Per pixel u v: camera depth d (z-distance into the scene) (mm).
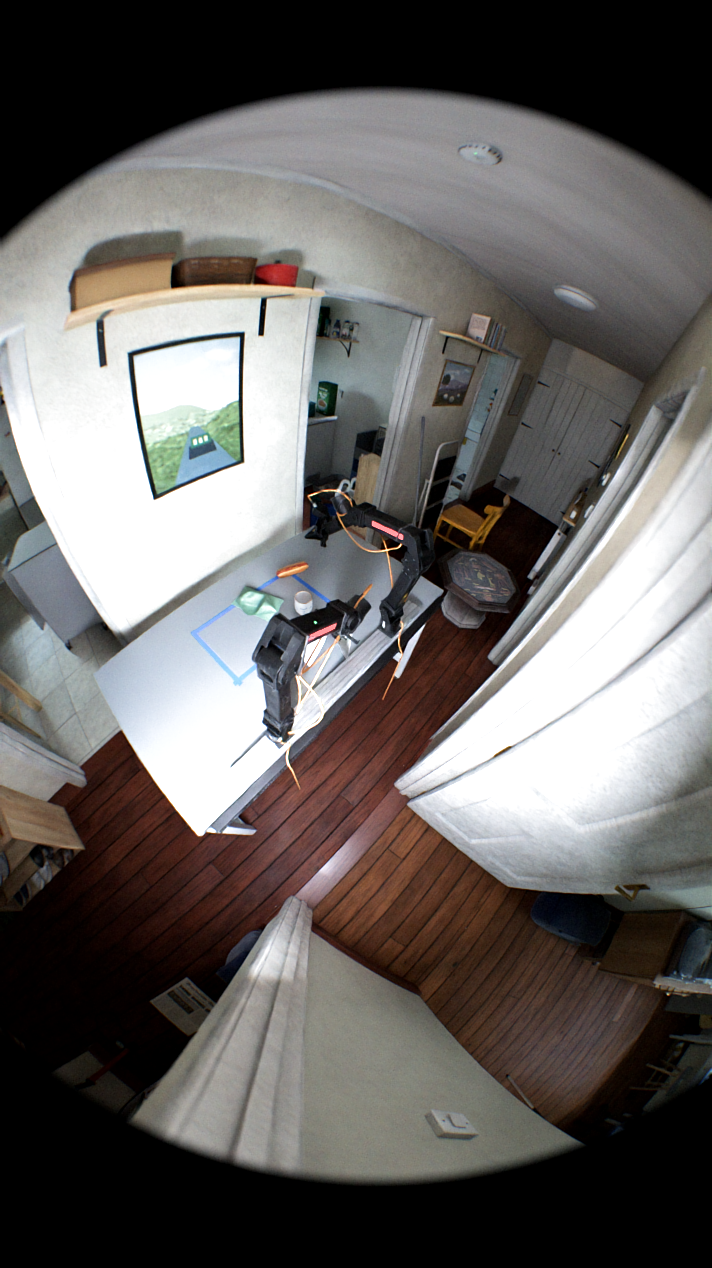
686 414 313
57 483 532
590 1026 599
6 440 1042
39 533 1173
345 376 2573
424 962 1057
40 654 1552
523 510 4088
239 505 1267
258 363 832
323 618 703
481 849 1259
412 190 291
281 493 1429
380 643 1174
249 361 799
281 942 592
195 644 1050
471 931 1187
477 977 996
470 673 2222
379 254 677
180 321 498
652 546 321
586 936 964
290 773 1606
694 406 275
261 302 623
